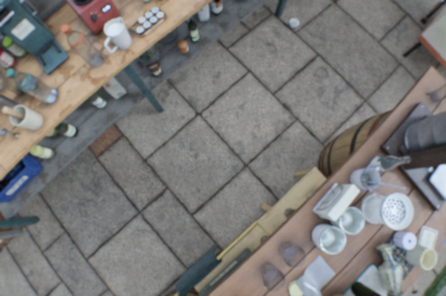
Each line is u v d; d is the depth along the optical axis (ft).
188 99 6.653
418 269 2.905
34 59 3.833
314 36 7.008
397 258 2.930
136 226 6.058
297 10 7.173
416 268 2.909
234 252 4.706
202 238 6.007
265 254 2.971
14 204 5.176
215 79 6.758
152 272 5.857
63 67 3.795
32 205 6.137
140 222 6.076
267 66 6.825
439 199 2.975
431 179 3.013
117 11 3.797
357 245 2.979
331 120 6.543
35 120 3.435
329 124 6.523
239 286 2.903
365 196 3.091
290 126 6.522
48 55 3.759
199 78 6.764
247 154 6.378
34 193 5.228
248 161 6.345
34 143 3.612
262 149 6.410
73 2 3.446
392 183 3.118
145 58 5.397
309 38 6.995
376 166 2.979
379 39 7.009
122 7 3.999
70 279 5.798
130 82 5.697
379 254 2.944
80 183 6.250
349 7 7.215
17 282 5.741
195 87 6.716
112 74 3.805
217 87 6.715
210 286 4.290
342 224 2.986
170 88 6.714
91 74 3.764
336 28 7.065
